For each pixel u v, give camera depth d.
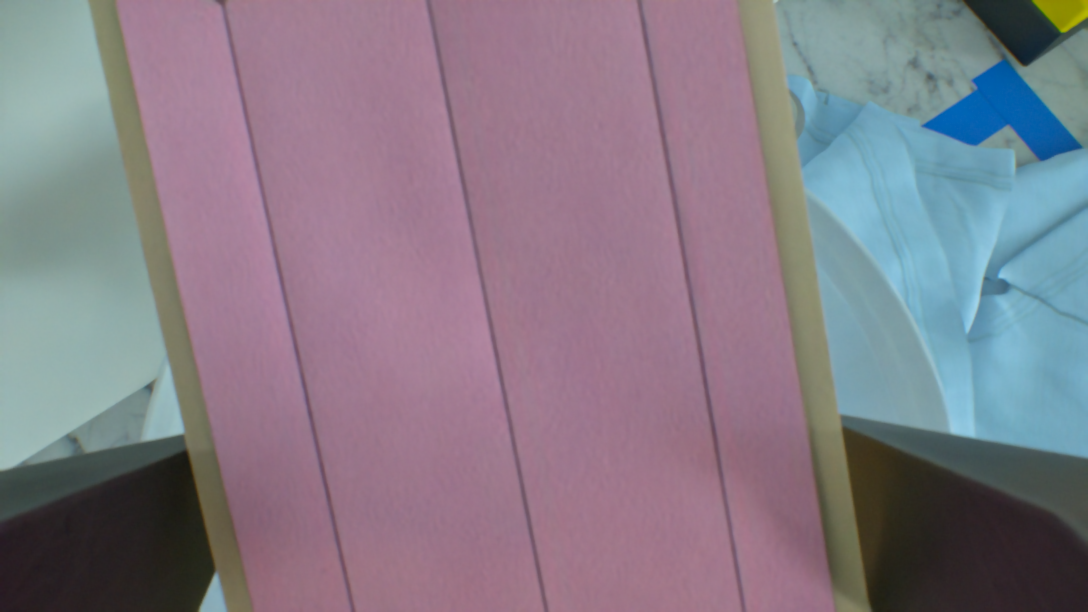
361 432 0.085
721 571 0.085
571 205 0.082
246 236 0.084
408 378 0.085
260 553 0.087
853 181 0.374
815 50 0.423
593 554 0.086
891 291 0.191
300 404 0.085
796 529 0.084
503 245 0.083
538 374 0.084
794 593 0.085
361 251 0.084
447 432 0.085
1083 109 0.418
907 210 0.378
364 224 0.083
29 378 0.302
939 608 0.072
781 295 0.082
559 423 0.084
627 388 0.084
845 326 0.215
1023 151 0.410
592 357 0.084
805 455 0.084
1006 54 0.425
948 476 0.070
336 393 0.085
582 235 0.082
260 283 0.084
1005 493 0.061
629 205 0.082
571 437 0.085
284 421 0.086
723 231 0.082
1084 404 0.372
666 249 0.082
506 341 0.084
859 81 0.419
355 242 0.084
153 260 0.086
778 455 0.084
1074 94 0.420
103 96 0.205
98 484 0.071
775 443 0.084
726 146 0.081
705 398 0.084
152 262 0.086
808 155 0.393
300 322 0.085
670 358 0.083
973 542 0.066
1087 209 0.395
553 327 0.083
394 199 0.083
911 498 0.078
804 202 0.083
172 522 0.084
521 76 0.081
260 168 0.083
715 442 0.084
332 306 0.084
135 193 0.086
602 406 0.084
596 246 0.083
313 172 0.083
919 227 0.375
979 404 0.370
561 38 0.081
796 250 0.083
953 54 0.424
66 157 0.215
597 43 0.081
